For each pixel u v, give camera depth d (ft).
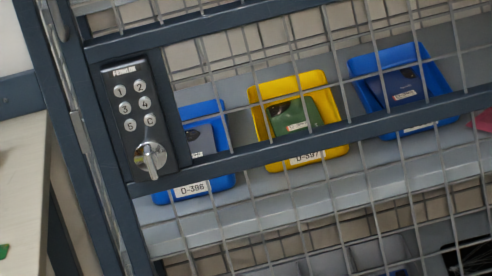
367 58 6.855
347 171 6.126
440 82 6.543
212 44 7.291
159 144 5.565
